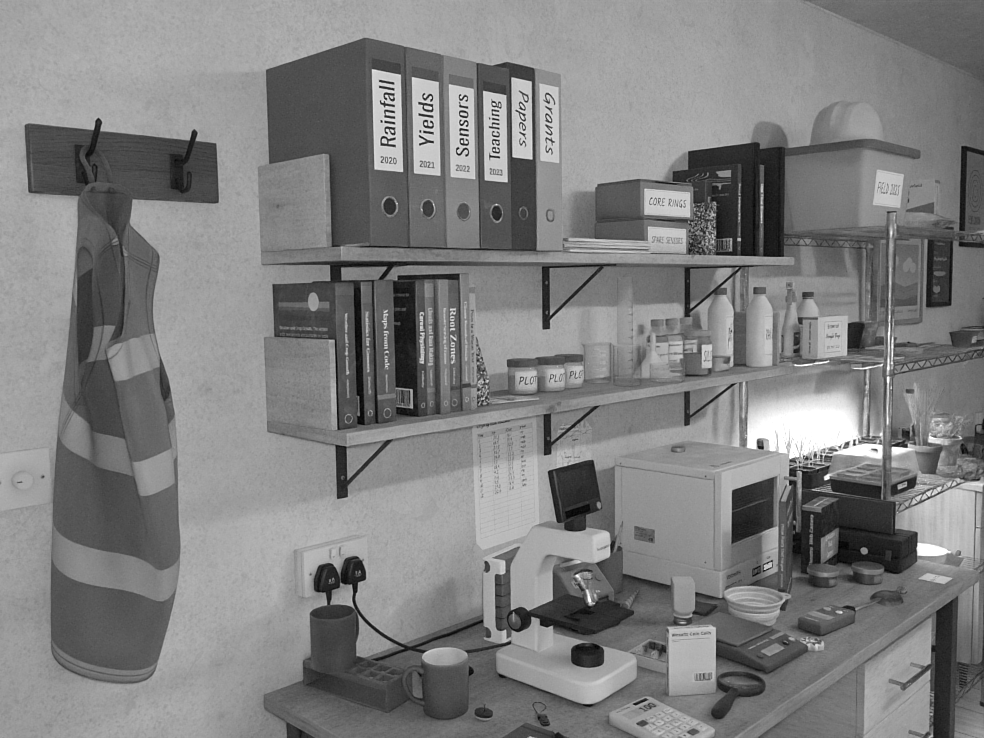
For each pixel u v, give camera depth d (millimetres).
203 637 1605
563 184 2221
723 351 2556
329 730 1532
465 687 1573
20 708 1396
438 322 1694
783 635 1840
